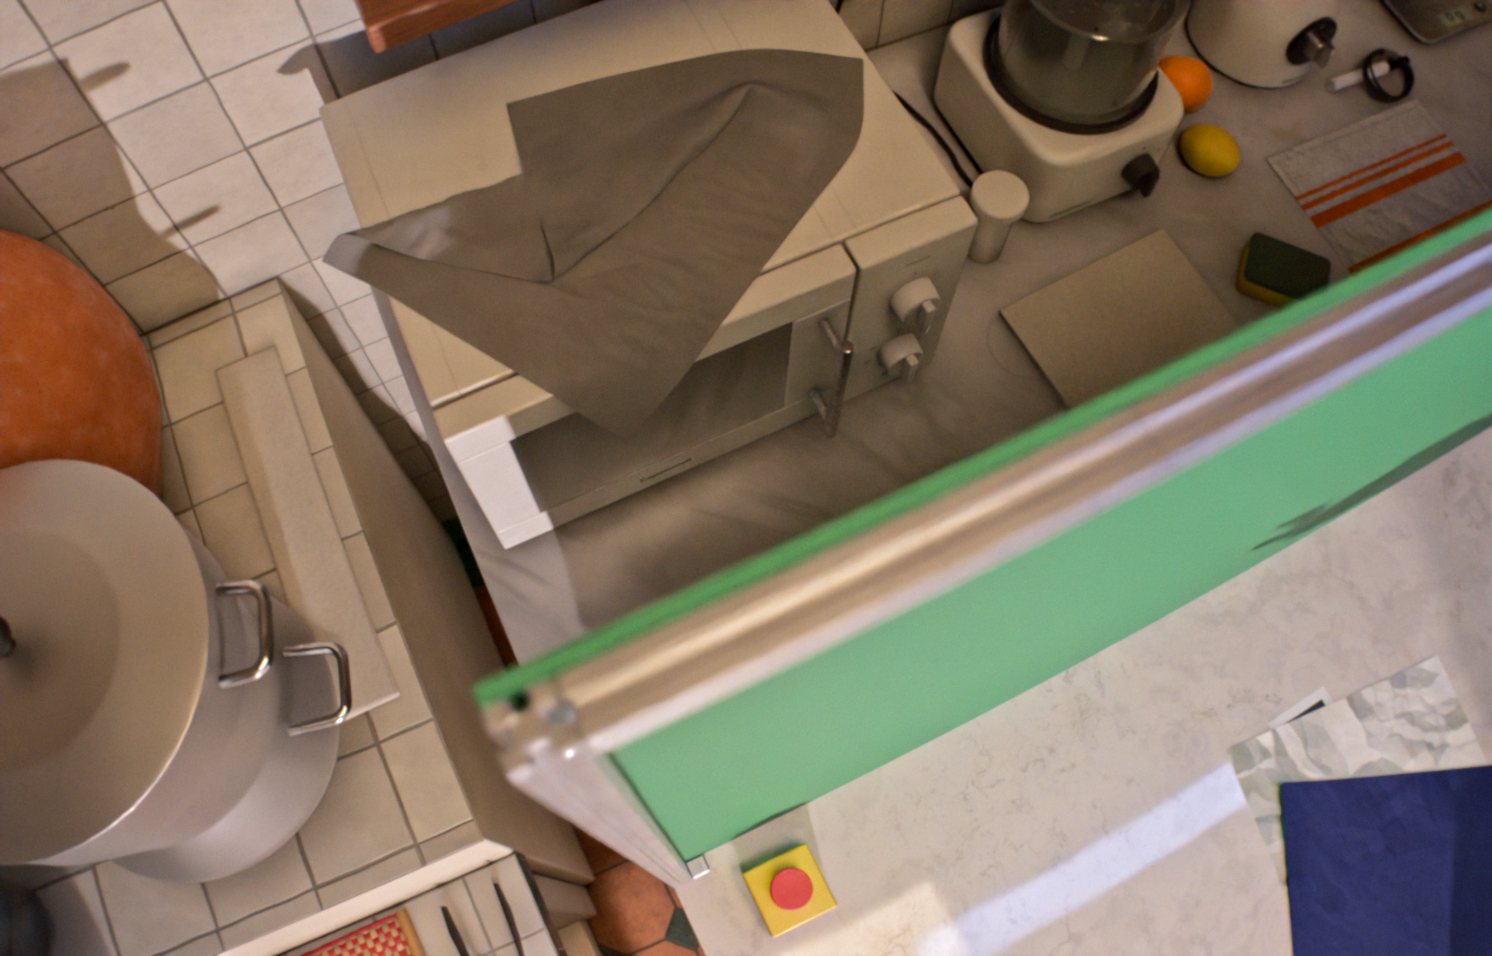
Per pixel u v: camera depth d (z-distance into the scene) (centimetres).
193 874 86.1
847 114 95.0
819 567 29.6
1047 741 116.6
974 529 30.5
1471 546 124.9
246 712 76.1
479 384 85.2
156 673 67.2
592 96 95.4
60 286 84.3
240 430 112.8
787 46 98.1
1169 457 30.8
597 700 28.6
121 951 93.2
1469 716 117.1
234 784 79.0
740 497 110.7
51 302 82.6
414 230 89.4
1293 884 109.8
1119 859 111.8
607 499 107.4
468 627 164.6
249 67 94.3
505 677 28.4
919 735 102.4
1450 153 128.7
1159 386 31.7
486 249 89.3
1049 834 112.9
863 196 91.9
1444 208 125.4
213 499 110.2
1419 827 112.4
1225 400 32.0
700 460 109.4
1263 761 115.5
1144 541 58.5
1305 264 118.1
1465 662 119.5
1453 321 34.2
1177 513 55.4
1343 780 114.5
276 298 119.1
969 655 65.6
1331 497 95.4
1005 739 116.7
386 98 95.8
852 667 49.2
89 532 70.3
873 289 93.7
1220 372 31.9
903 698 69.2
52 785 64.0
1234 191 125.6
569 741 27.8
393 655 104.4
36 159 90.8
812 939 108.9
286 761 86.3
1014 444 30.9
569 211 90.5
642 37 98.4
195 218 106.8
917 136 94.4
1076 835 112.8
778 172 92.4
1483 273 33.5
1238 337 32.3
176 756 66.6
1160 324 117.3
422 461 172.1
